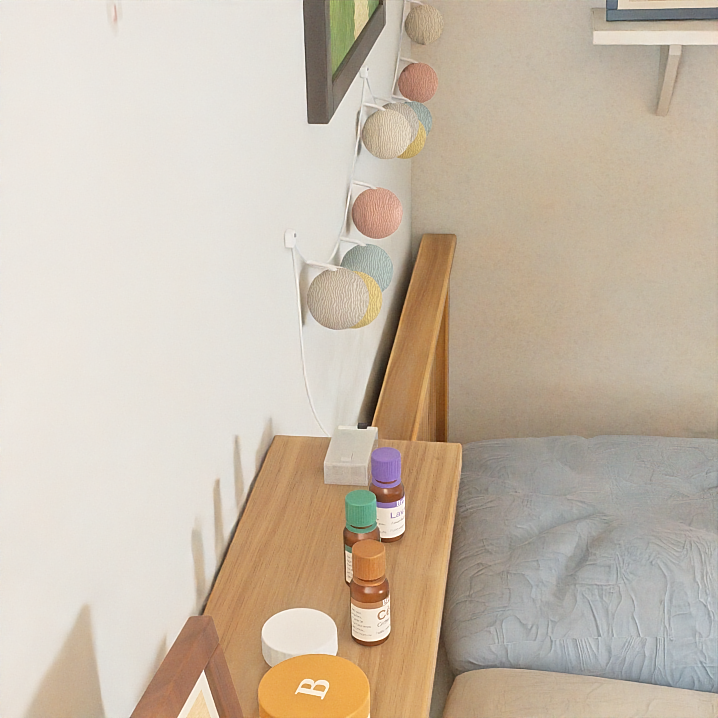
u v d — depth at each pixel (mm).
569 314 2302
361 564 828
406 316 1934
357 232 1601
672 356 2309
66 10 608
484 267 2286
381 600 838
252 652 850
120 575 719
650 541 1881
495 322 2326
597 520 1966
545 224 2239
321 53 1206
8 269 552
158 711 584
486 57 2134
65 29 608
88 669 673
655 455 2121
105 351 680
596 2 2076
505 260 2275
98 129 657
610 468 2099
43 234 590
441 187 2235
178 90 798
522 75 2138
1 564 557
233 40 933
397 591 906
